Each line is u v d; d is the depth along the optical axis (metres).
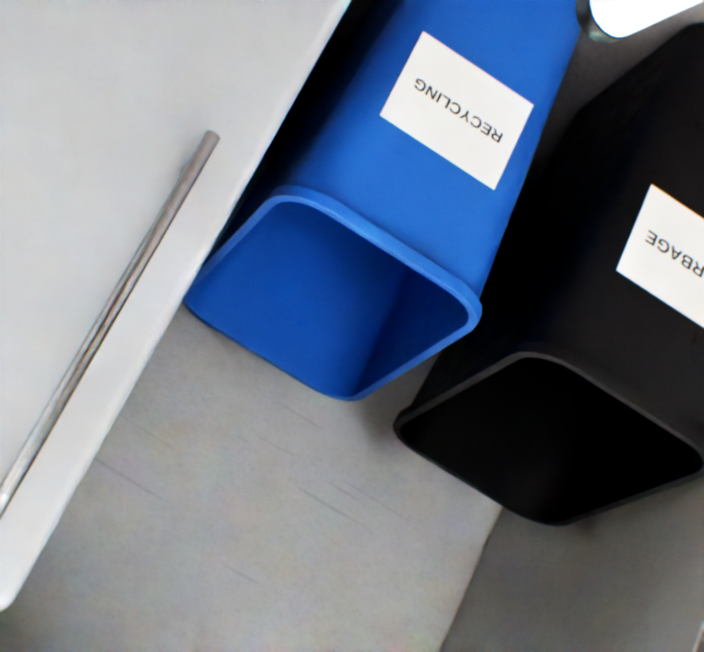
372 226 1.419
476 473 1.768
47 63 1.274
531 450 1.797
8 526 1.171
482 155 1.494
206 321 1.702
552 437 1.807
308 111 1.694
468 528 2.005
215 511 1.894
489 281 1.749
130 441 1.879
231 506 1.902
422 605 1.957
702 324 1.532
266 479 1.926
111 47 1.297
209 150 1.256
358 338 1.746
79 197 1.255
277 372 1.967
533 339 1.487
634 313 1.506
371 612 1.931
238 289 1.721
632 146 1.596
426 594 1.962
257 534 1.905
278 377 1.965
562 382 1.828
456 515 2.003
